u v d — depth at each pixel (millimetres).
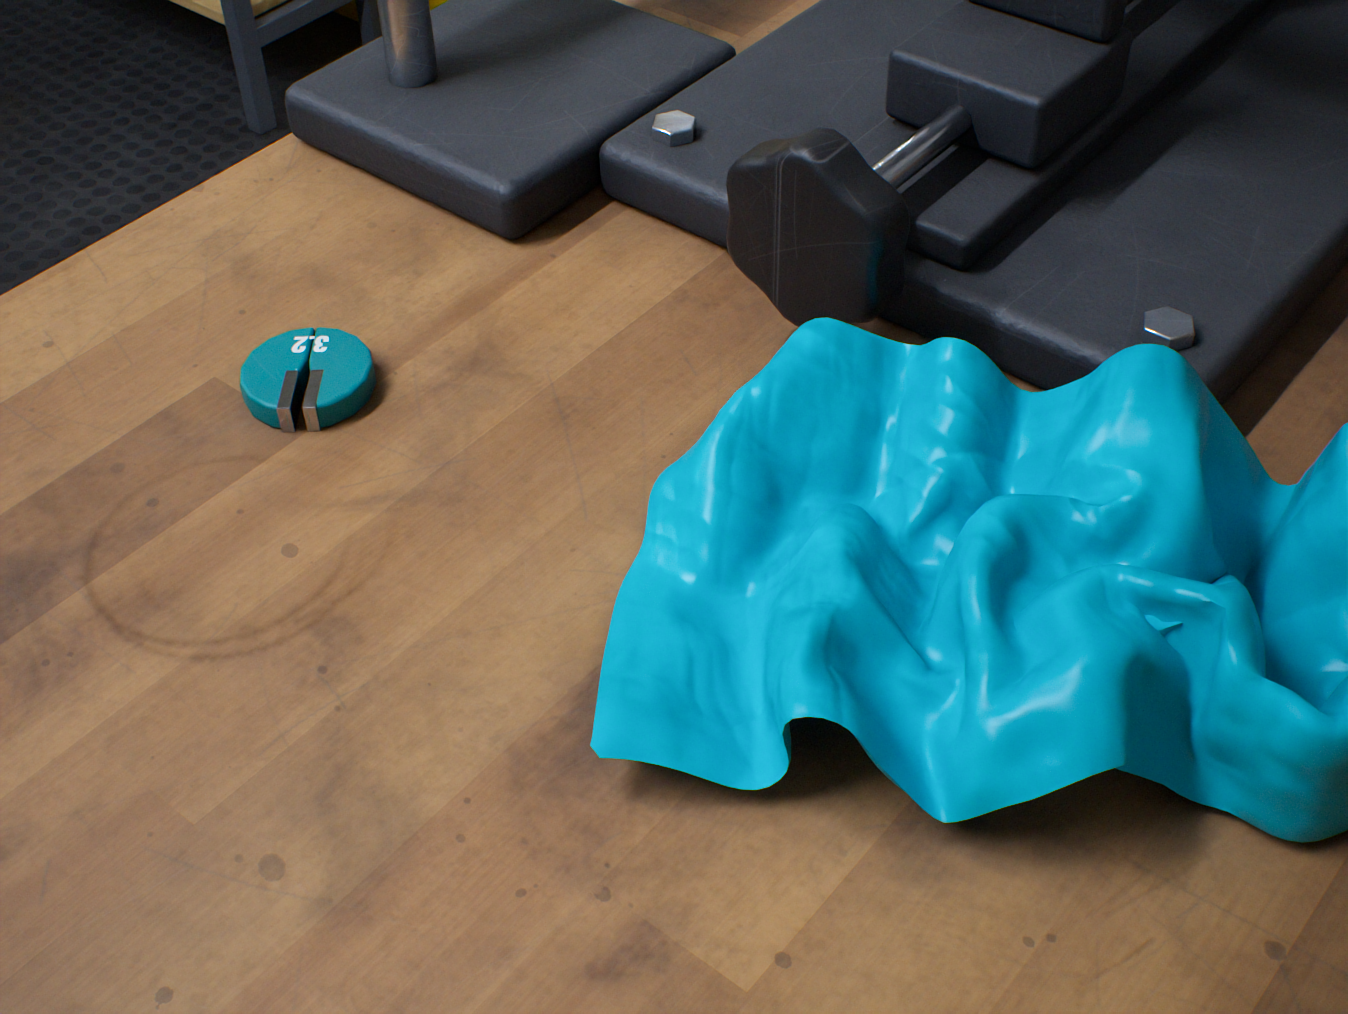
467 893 364
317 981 350
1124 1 505
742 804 380
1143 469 392
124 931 360
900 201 447
